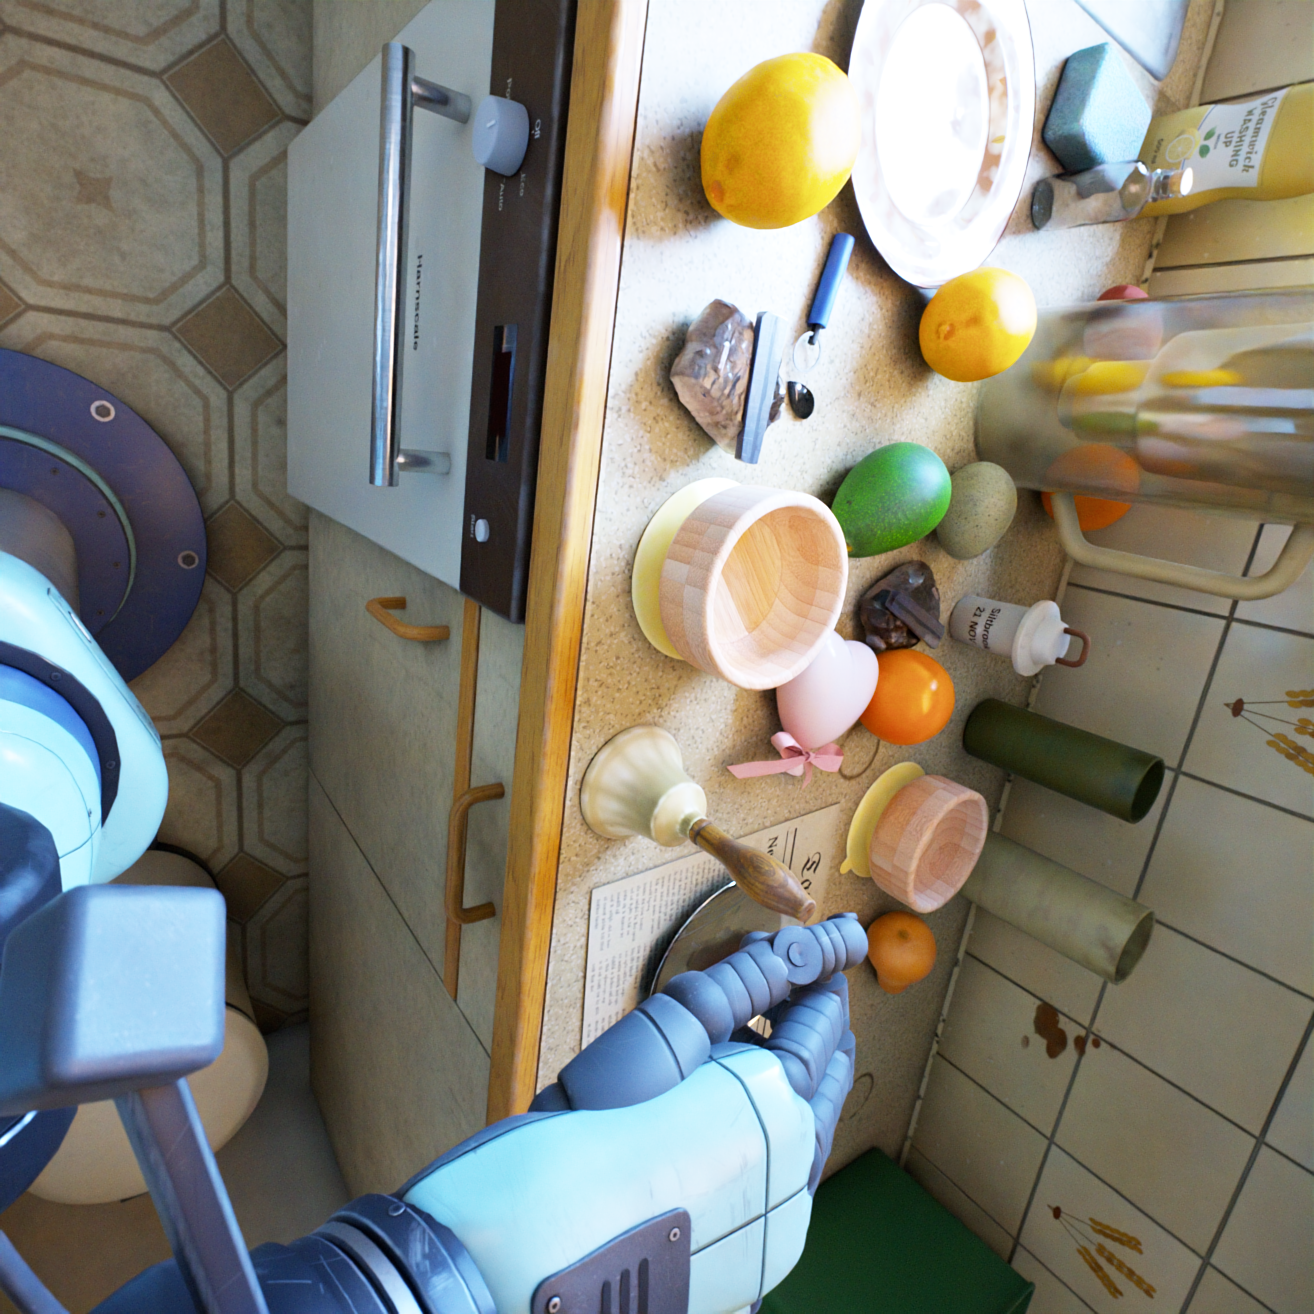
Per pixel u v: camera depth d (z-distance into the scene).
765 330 0.419
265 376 1.109
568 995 0.537
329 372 0.861
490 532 0.541
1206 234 0.676
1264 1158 0.684
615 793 0.479
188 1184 0.114
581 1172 0.166
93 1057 0.095
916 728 0.576
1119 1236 0.788
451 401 0.592
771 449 0.501
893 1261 0.797
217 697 1.196
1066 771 0.684
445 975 0.734
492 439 0.528
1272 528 0.652
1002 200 0.540
